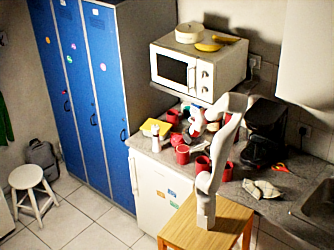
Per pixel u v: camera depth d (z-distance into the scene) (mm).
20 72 3516
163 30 2767
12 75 3470
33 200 3365
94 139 3293
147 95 2895
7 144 3463
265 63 2507
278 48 2407
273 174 2484
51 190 3563
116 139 3060
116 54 2579
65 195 3788
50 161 3885
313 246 2159
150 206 3057
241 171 2530
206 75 2345
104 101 2929
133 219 3487
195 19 2730
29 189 3319
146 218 3187
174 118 2905
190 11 2727
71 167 3853
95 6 2499
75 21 2715
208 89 2399
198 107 2877
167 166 2663
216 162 1956
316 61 1955
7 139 3667
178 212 2297
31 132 3833
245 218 2220
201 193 2091
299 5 1884
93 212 3592
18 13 3306
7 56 3373
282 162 2558
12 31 3325
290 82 2106
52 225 3519
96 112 3076
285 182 2423
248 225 2297
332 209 2449
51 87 3381
